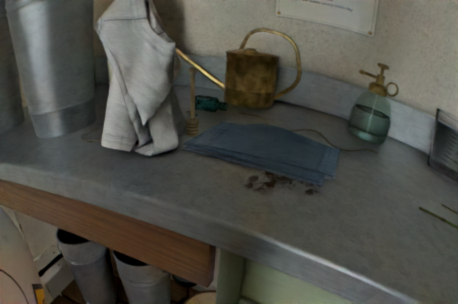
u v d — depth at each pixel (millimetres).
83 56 364
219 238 299
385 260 261
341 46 453
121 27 237
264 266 324
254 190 322
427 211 327
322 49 480
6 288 56
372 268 252
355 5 357
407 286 241
